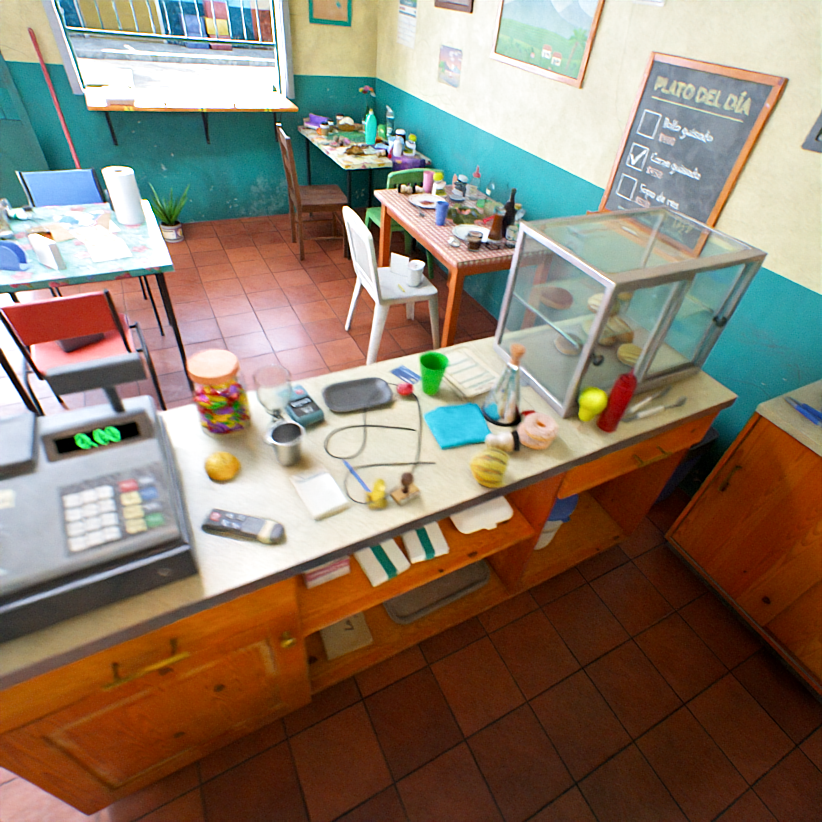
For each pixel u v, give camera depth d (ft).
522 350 4.037
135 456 3.055
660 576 6.872
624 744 5.289
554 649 5.973
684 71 6.463
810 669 5.742
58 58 10.835
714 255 4.255
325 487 3.664
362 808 4.681
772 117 5.759
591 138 8.022
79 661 2.885
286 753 4.943
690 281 4.143
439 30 10.862
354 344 10.333
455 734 5.204
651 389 5.039
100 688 3.150
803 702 5.806
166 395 8.644
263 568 3.176
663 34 6.626
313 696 5.344
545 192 9.226
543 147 8.993
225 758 4.869
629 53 7.104
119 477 2.963
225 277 11.906
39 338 6.089
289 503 3.573
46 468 2.902
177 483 3.279
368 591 4.510
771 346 6.356
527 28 8.635
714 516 6.271
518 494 5.302
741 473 5.807
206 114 12.626
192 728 4.124
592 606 6.440
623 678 5.795
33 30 10.439
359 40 13.175
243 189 14.132
